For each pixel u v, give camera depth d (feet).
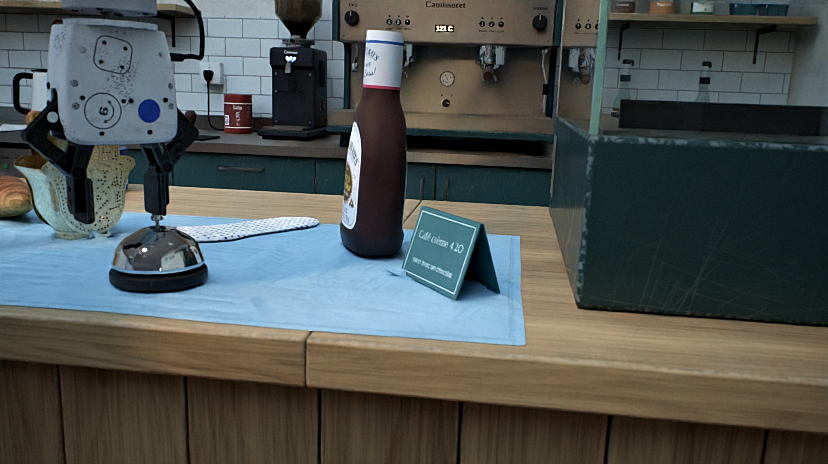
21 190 2.849
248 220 3.108
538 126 7.283
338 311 1.906
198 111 9.718
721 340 1.792
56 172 2.500
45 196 2.553
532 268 2.452
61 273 2.178
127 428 1.980
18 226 2.824
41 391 1.994
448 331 1.780
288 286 2.124
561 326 1.856
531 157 7.256
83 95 1.909
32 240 2.595
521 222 3.300
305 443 1.912
